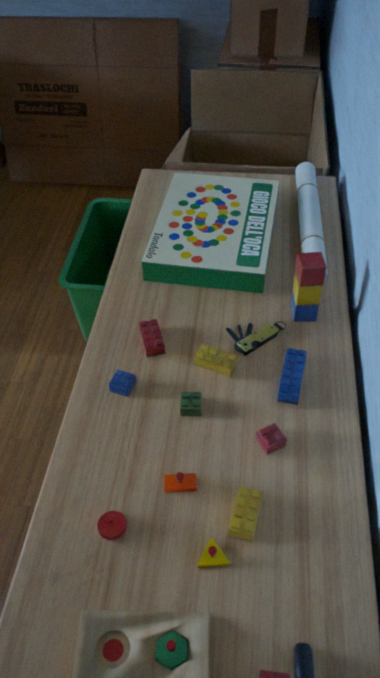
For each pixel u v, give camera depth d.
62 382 1.730
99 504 0.803
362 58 1.170
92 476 0.832
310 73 1.724
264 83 1.759
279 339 1.002
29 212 2.317
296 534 0.767
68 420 0.898
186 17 2.091
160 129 2.264
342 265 1.129
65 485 0.824
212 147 1.922
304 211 1.184
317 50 1.820
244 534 0.751
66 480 0.829
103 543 0.765
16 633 0.693
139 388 0.937
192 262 1.068
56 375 1.749
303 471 0.830
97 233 1.445
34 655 0.677
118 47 2.123
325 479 0.820
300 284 0.965
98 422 0.895
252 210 1.173
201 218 1.158
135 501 0.804
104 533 0.766
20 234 2.222
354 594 0.714
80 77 2.194
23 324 1.897
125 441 0.870
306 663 0.645
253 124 1.851
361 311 1.001
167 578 0.733
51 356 1.801
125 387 0.914
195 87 1.789
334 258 1.143
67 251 2.146
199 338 1.008
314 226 1.143
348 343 0.992
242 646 0.678
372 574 0.731
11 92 2.253
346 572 0.733
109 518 0.762
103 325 1.034
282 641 0.681
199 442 0.866
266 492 0.809
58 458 0.853
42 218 2.288
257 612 0.703
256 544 0.760
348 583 0.723
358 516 0.782
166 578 0.733
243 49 1.782
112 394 0.930
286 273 1.117
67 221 2.271
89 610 0.698
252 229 1.130
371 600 0.709
